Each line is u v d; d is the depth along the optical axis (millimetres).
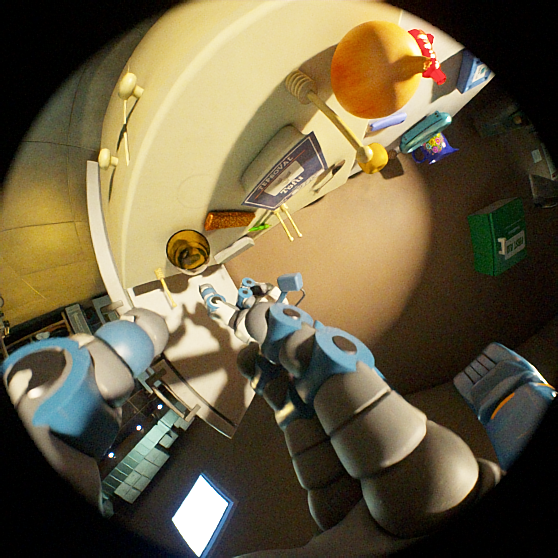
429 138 164
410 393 693
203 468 614
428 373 589
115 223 121
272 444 837
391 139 223
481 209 232
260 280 830
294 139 89
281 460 655
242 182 145
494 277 271
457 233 343
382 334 655
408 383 676
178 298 494
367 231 532
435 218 377
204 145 78
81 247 438
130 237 112
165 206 115
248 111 64
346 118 94
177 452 791
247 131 84
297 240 667
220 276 782
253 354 59
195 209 156
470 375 59
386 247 520
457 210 310
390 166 386
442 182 304
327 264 654
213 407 397
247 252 796
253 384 54
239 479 513
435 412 427
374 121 154
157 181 81
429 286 477
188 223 175
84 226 373
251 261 807
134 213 91
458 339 448
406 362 640
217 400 422
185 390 346
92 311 979
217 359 532
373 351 710
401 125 163
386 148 271
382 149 224
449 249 384
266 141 105
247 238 383
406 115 118
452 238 362
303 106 72
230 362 583
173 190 103
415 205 402
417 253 465
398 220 458
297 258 700
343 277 645
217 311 139
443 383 547
